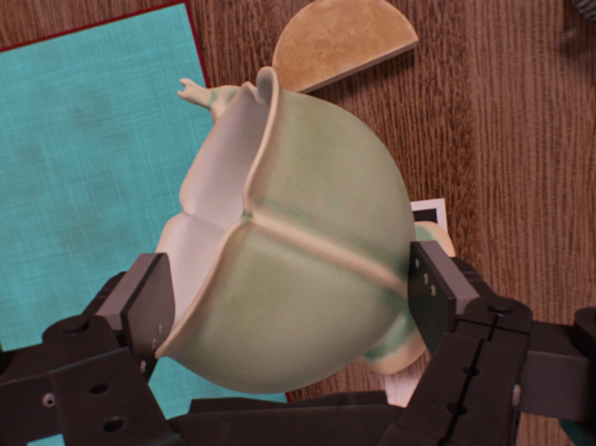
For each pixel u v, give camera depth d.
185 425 0.073
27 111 0.499
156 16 0.480
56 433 0.098
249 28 0.480
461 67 0.474
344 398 0.079
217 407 0.078
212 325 0.120
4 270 0.524
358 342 0.133
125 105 0.493
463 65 0.474
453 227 0.495
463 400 0.067
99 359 0.079
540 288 0.499
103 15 0.486
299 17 0.449
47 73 0.493
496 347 0.078
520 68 0.471
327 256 0.119
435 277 0.116
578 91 0.471
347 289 0.122
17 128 0.502
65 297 0.524
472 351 0.077
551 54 0.468
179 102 0.490
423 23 0.471
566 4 0.462
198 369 0.135
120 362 0.078
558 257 0.494
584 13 0.442
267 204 0.117
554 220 0.489
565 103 0.474
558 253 0.493
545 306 0.501
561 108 0.474
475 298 0.104
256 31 0.480
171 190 0.502
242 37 0.481
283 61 0.454
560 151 0.480
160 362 0.528
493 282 0.501
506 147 0.482
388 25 0.446
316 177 0.121
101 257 0.516
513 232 0.493
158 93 0.490
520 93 0.474
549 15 0.464
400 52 0.469
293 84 0.456
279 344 0.122
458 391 0.069
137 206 0.506
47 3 0.487
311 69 0.453
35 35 0.492
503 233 0.494
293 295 0.117
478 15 0.467
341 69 0.451
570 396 0.094
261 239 0.117
